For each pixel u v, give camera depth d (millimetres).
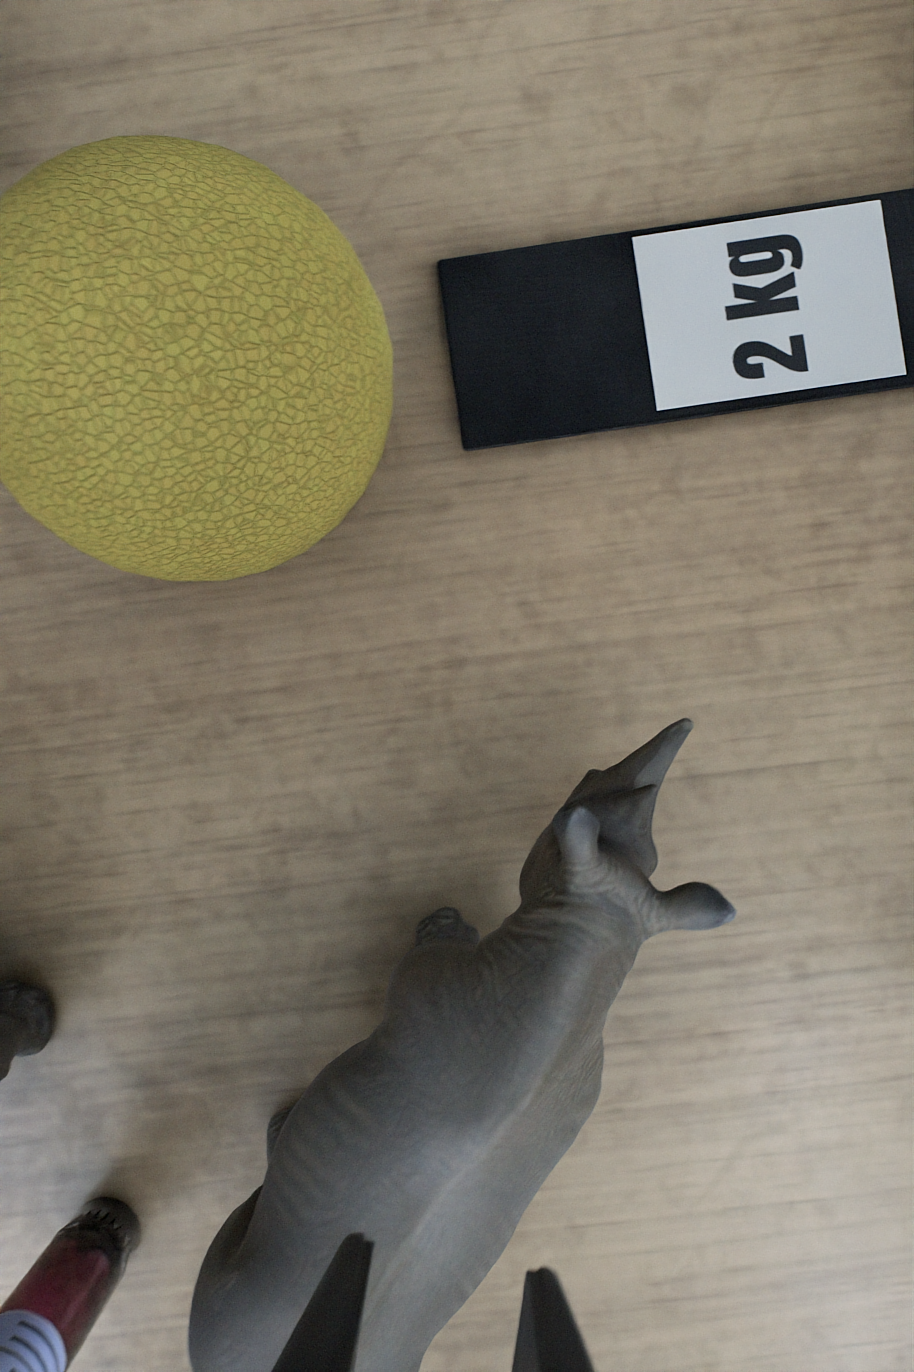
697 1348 171
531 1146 118
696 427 174
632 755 149
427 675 175
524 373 170
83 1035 176
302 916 175
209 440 114
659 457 174
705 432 174
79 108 179
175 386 110
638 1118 172
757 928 172
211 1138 175
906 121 173
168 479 117
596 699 173
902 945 171
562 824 123
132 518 121
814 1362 170
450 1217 119
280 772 175
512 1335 172
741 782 172
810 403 173
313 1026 174
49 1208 175
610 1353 171
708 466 174
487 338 170
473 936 169
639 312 169
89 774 177
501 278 170
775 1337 170
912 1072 170
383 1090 124
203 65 178
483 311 170
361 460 135
